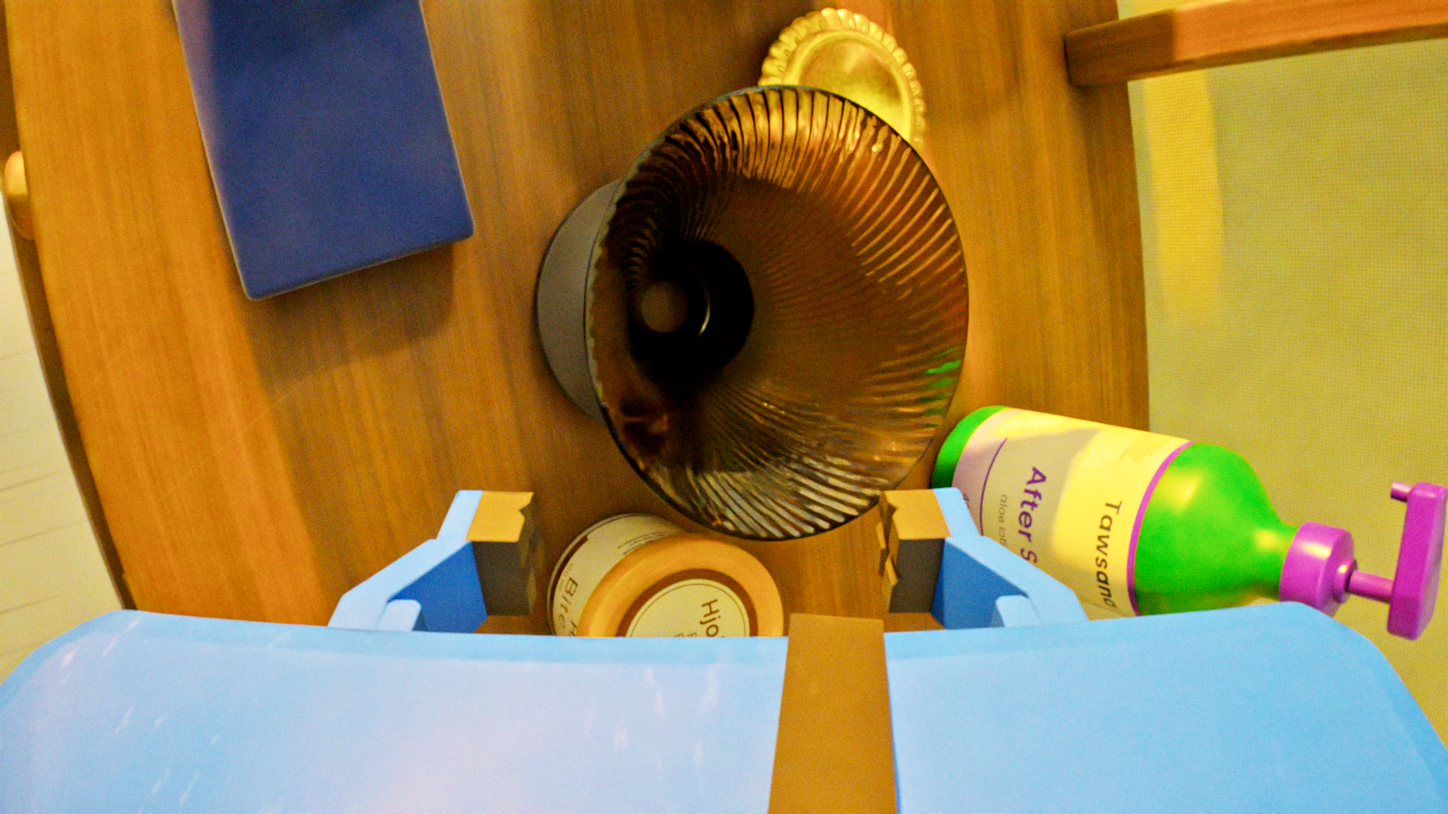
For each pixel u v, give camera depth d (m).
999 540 0.326
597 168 0.268
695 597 0.250
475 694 0.094
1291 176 0.392
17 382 0.262
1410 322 0.353
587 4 0.257
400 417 0.246
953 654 0.102
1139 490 0.272
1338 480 0.410
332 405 0.235
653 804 0.082
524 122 0.253
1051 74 0.374
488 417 0.260
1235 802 0.079
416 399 0.248
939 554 0.140
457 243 0.248
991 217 0.363
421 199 0.212
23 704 0.081
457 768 0.085
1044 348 0.393
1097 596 0.291
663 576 0.244
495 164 0.250
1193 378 0.480
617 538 0.266
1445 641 0.365
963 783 0.085
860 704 0.090
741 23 0.287
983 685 0.097
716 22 0.282
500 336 0.259
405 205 0.210
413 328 0.244
